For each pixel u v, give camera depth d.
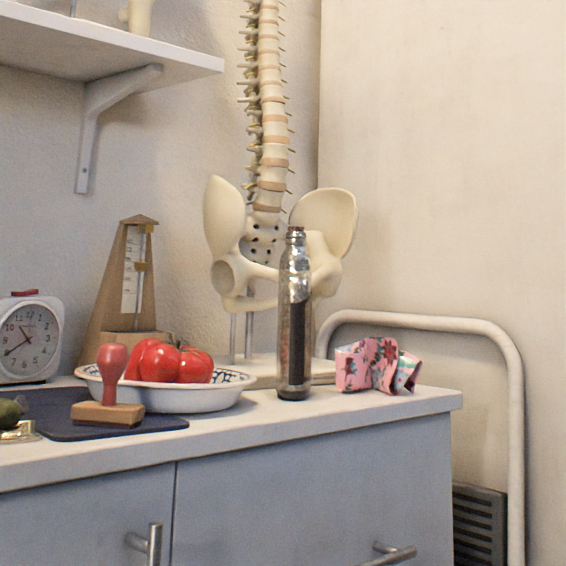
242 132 1.362
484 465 1.084
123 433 0.668
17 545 0.579
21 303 0.933
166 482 0.677
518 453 1.019
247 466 0.743
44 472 0.591
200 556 0.690
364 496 0.848
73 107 1.133
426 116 1.281
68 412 0.747
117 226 1.153
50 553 0.596
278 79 1.194
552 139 1.108
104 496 0.635
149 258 1.053
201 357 0.846
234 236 1.013
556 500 1.003
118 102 1.190
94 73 1.092
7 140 1.053
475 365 1.125
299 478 0.786
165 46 1.002
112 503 0.639
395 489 0.886
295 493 0.779
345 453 0.839
